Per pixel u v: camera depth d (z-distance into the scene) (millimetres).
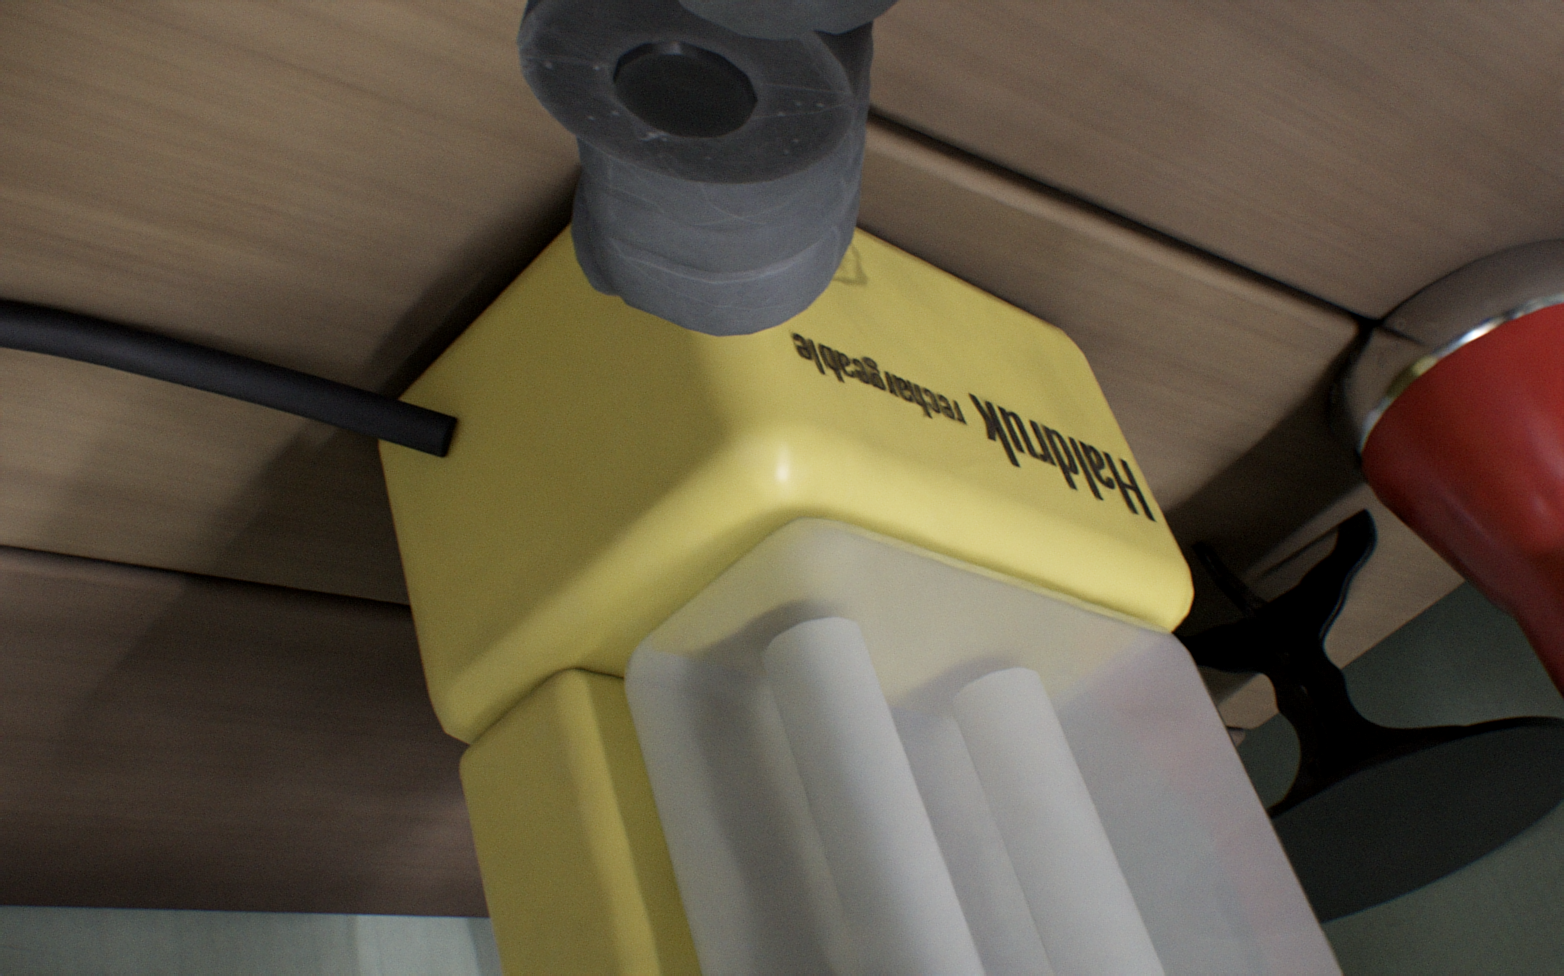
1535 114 304
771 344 228
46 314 241
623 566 229
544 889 227
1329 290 329
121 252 240
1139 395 339
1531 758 362
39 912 378
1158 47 266
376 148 238
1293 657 397
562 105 89
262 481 286
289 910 407
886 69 253
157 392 263
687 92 86
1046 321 312
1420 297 337
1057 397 285
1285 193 302
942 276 282
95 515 281
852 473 226
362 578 314
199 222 240
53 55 213
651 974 213
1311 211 308
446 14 225
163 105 223
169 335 255
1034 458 264
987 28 253
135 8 211
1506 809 384
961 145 271
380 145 238
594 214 102
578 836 225
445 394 263
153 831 362
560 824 228
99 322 245
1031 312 308
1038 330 297
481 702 244
